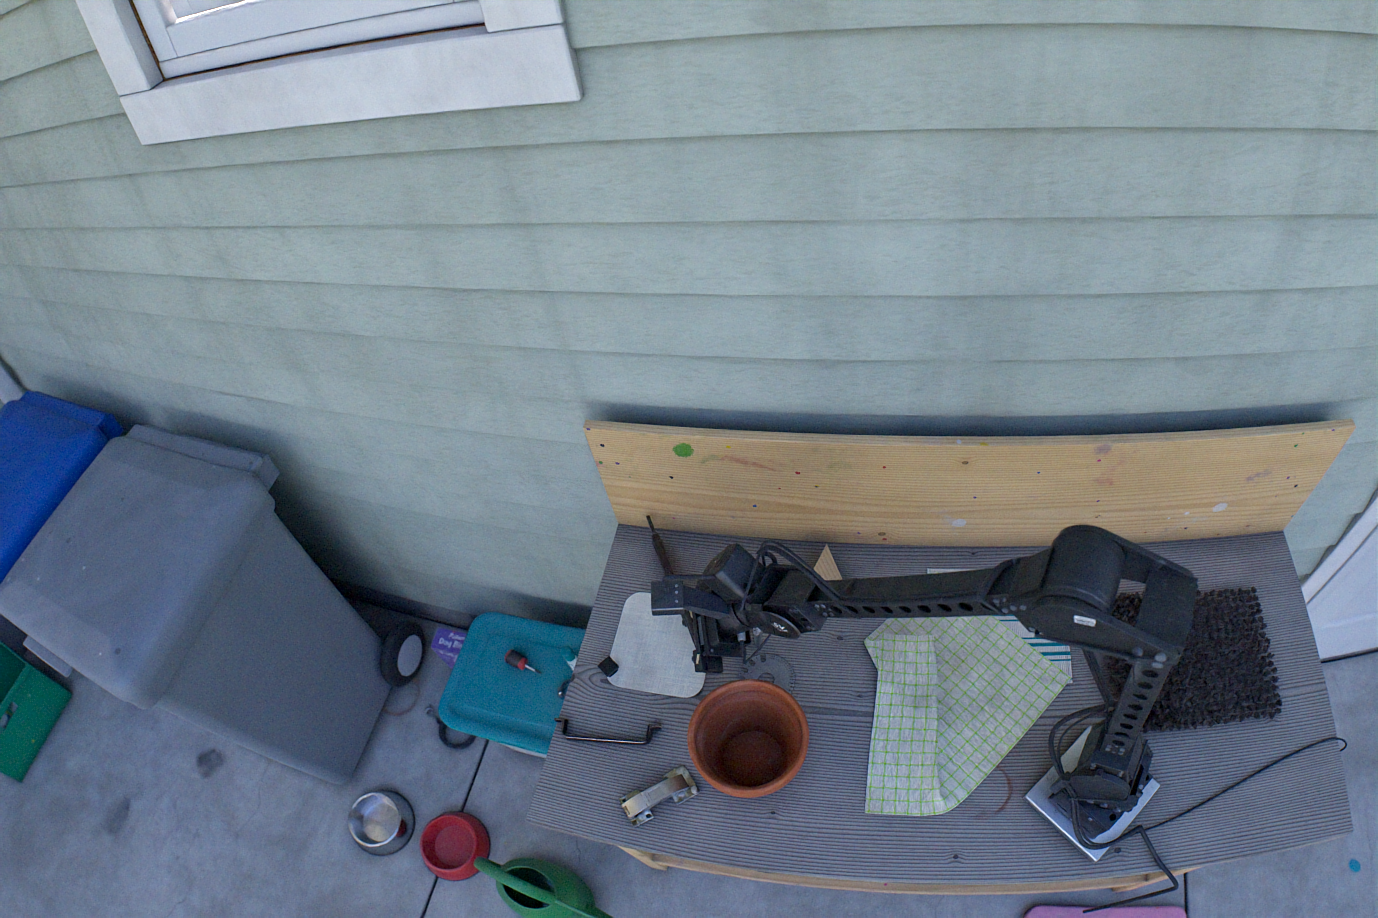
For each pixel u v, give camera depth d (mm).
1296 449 760
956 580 596
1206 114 606
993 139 703
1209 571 863
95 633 1007
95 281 1355
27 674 1609
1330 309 683
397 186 943
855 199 780
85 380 1706
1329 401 764
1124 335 791
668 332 975
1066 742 739
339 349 1213
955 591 569
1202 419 842
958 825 693
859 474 985
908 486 977
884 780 772
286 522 1842
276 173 995
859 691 890
